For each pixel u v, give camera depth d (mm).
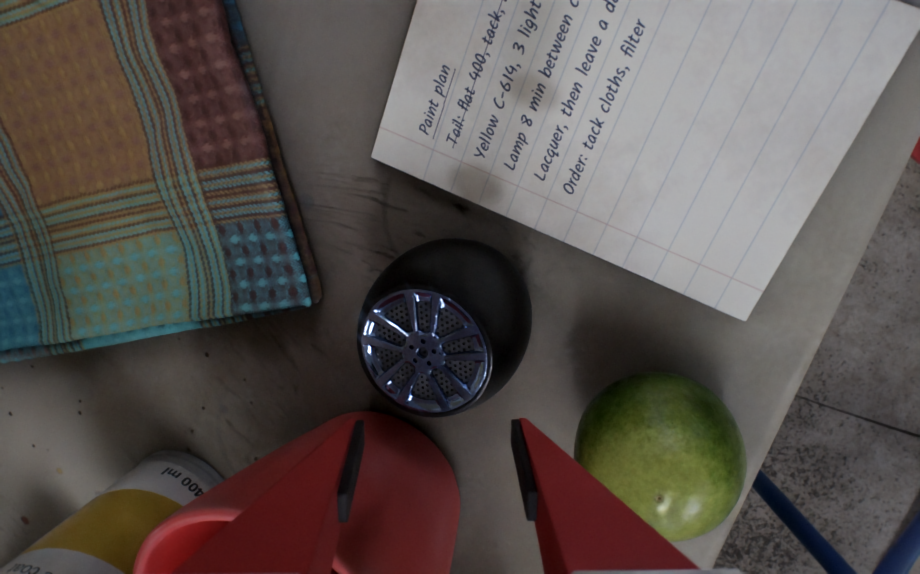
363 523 218
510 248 255
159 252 292
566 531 114
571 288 252
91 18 264
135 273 298
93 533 283
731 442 211
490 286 219
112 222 293
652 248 233
